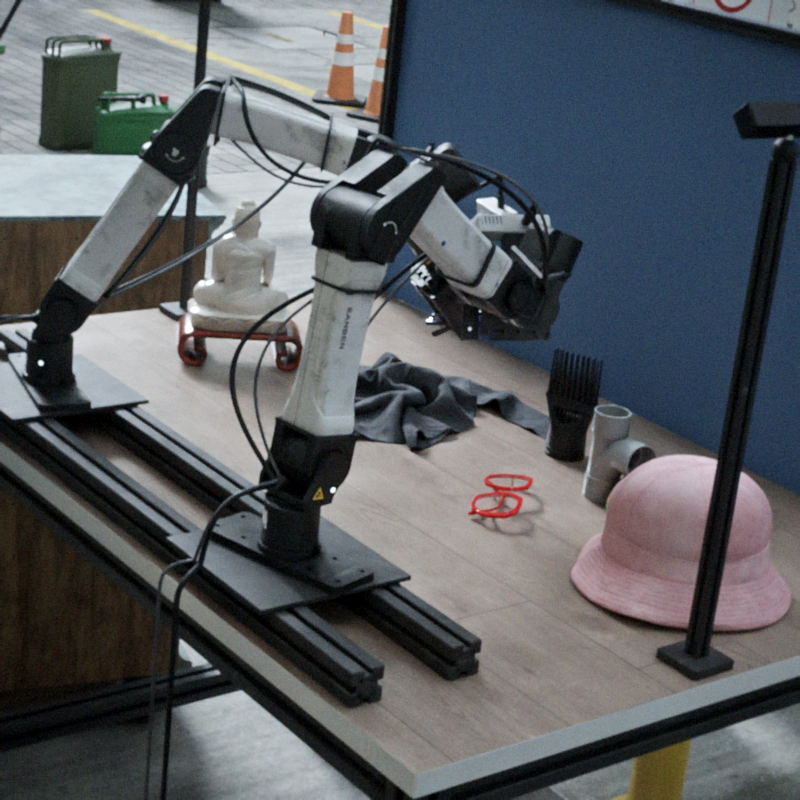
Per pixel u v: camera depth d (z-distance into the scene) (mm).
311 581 1958
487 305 2102
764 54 2437
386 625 1963
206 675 3222
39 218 3038
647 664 1971
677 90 2571
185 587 2028
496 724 1816
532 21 2793
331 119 2336
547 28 2769
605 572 2109
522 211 2867
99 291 2374
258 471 2364
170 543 2030
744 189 2495
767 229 1810
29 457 2328
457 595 2081
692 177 2569
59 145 7818
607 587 2088
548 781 1852
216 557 2001
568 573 2169
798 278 2439
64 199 3150
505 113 2870
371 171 1948
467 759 1750
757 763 3340
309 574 1962
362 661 1827
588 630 2033
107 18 11253
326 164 2320
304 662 1868
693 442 2633
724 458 1901
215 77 2343
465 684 1886
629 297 2700
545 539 2256
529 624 2031
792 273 2446
